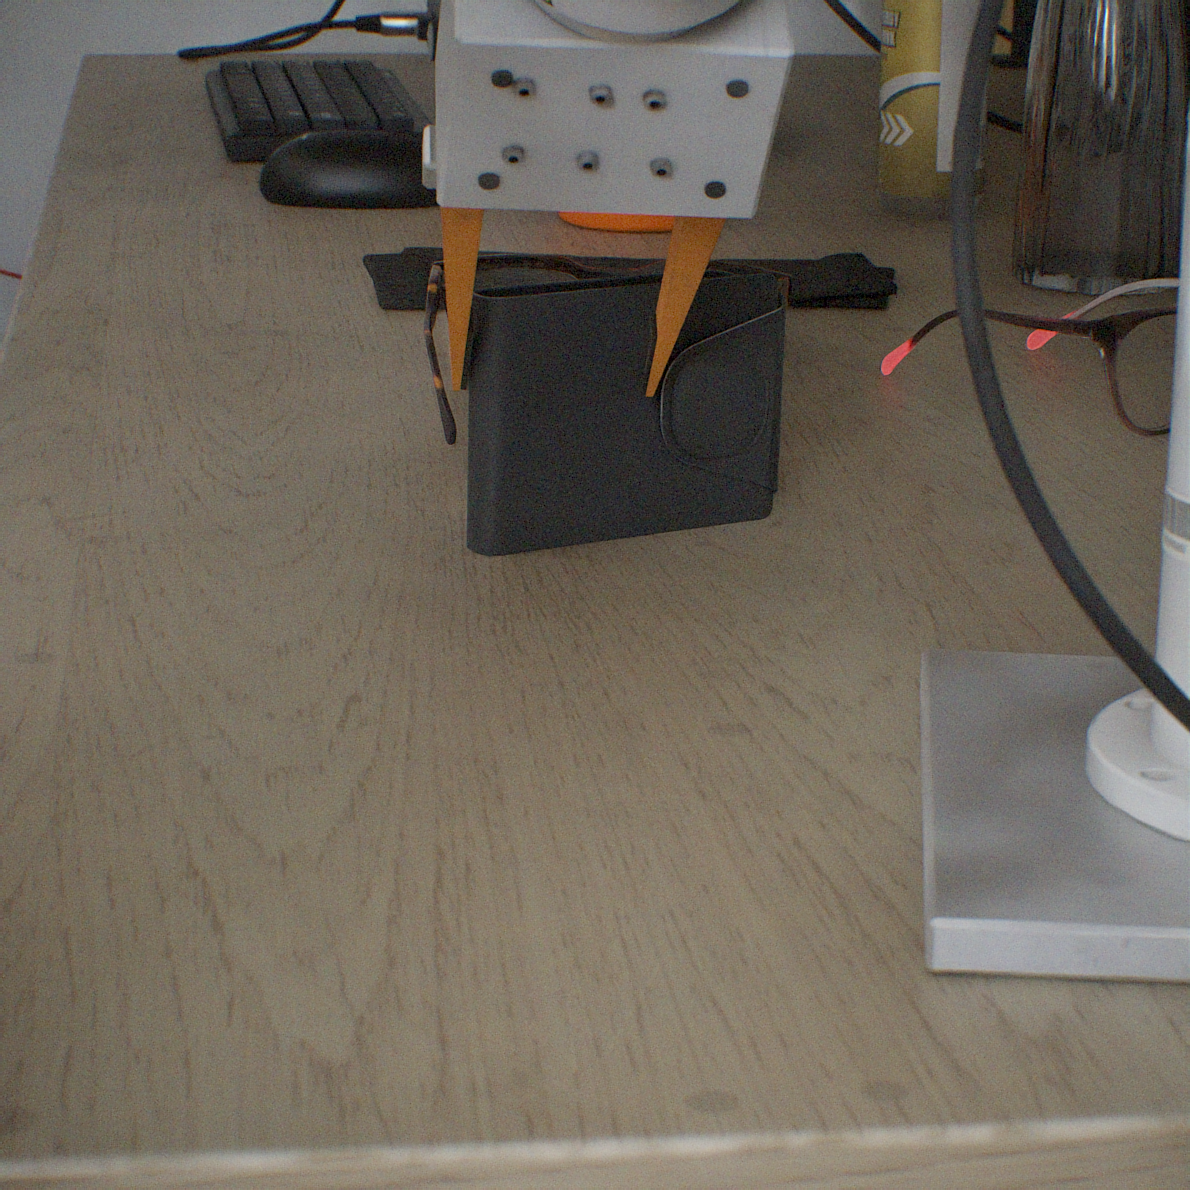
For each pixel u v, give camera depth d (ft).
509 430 3.417
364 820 2.670
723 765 2.818
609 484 3.500
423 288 4.759
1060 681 2.918
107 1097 2.149
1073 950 2.360
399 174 5.548
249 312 4.686
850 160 6.203
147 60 7.543
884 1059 2.233
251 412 4.076
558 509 3.475
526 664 3.087
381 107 6.236
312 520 3.579
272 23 8.005
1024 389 4.286
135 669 3.050
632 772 2.796
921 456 3.915
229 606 3.254
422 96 6.983
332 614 3.234
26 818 2.658
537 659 3.103
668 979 2.362
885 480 3.798
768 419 3.568
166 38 7.983
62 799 2.704
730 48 2.878
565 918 2.472
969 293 2.185
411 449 3.902
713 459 3.548
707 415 3.525
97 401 4.122
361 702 2.967
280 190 5.566
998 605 3.307
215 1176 2.070
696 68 2.894
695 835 2.651
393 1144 2.092
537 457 3.445
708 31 2.885
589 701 2.982
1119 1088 2.191
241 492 3.691
